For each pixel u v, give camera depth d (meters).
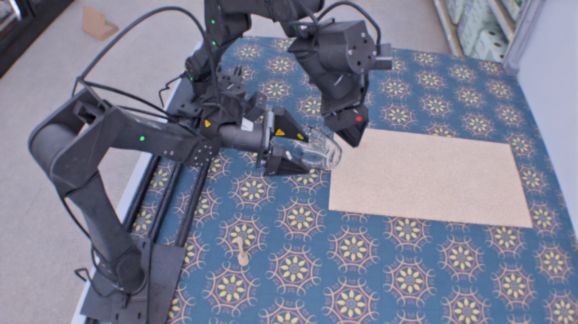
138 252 0.633
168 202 0.856
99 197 0.489
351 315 0.695
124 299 0.670
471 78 1.160
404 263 0.762
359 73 0.493
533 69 1.058
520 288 0.709
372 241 0.797
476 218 0.822
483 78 1.162
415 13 2.908
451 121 1.031
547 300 0.686
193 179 0.908
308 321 0.689
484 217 0.823
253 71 1.177
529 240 0.782
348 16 2.851
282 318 0.694
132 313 0.660
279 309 0.705
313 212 0.847
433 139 0.981
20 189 1.807
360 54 0.487
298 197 0.873
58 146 0.404
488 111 1.059
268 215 0.843
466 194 0.866
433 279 0.736
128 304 0.675
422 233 0.807
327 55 0.502
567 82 0.871
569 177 0.839
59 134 0.419
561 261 0.741
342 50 0.477
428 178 0.898
